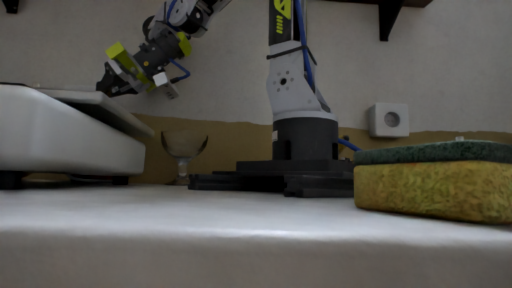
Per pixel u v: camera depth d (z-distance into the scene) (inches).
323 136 14.70
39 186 10.91
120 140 14.42
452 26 31.68
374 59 30.44
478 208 4.16
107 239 2.61
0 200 4.88
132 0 29.53
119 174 15.15
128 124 15.18
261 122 28.54
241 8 30.26
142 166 18.62
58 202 4.83
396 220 4.17
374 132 27.52
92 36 28.62
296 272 2.66
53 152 8.78
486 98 30.67
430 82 30.50
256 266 2.64
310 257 2.69
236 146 27.98
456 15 31.92
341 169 13.11
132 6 29.43
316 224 3.40
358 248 2.75
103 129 12.34
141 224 2.88
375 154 5.78
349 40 30.56
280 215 4.23
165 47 23.49
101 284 2.53
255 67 29.37
